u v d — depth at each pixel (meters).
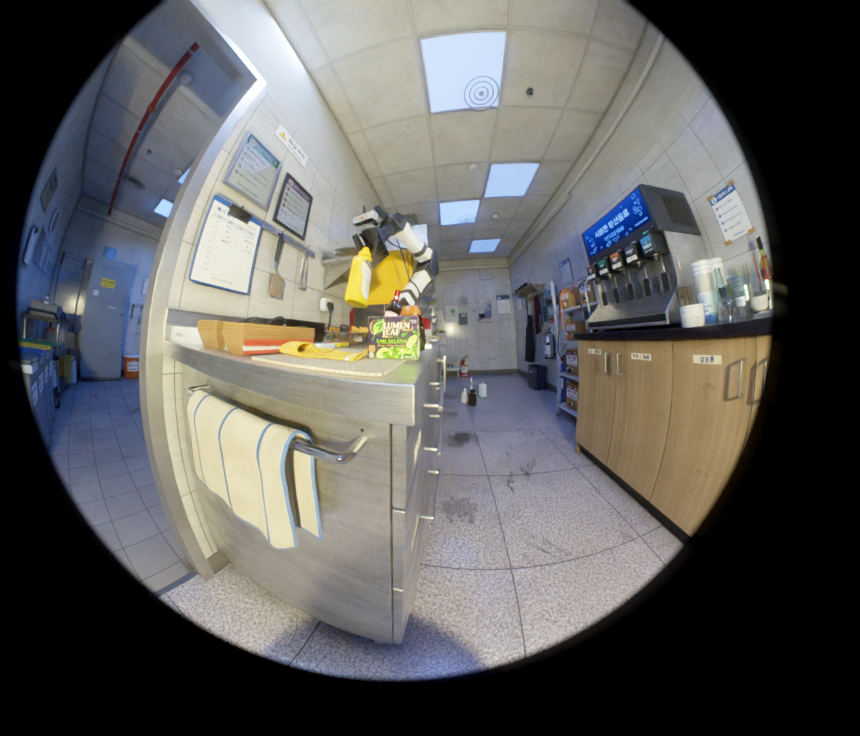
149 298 0.326
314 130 0.977
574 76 0.623
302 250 0.939
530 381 2.512
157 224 2.036
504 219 2.622
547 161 1.462
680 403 0.278
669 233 0.438
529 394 2.219
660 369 0.404
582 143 1.132
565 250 1.881
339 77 0.884
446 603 0.227
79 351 0.835
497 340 3.803
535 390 2.337
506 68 0.744
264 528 0.155
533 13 0.342
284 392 0.191
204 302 0.467
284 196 0.793
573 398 1.321
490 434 1.383
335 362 0.253
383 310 0.949
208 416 0.213
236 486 0.180
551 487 0.659
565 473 0.723
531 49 0.567
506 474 0.864
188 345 0.300
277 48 0.526
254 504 0.174
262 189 0.664
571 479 0.660
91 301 0.983
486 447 1.199
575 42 0.401
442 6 0.436
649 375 0.456
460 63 0.766
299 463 0.208
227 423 0.202
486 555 0.391
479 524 0.554
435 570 0.362
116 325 1.324
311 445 0.184
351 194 1.540
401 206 2.466
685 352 0.298
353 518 0.196
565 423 1.286
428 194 2.214
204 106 0.801
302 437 0.208
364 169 1.810
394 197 2.284
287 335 0.360
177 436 0.315
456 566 0.368
